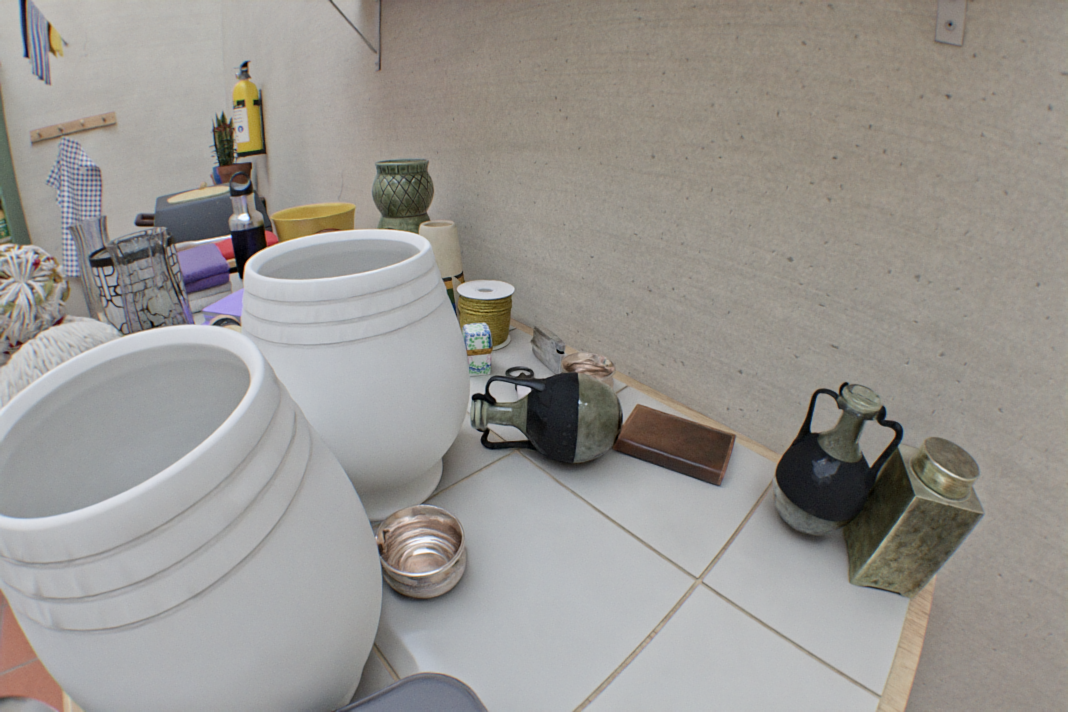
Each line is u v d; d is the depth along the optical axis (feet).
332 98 3.107
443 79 2.054
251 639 0.367
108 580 0.270
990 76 0.603
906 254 0.925
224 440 0.373
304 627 0.425
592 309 1.849
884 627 0.780
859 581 0.887
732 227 1.289
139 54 5.326
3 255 0.566
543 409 1.194
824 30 0.858
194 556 0.330
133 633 0.284
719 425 1.513
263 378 0.467
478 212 2.197
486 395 1.256
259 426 0.426
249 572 0.377
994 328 0.790
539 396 1.218
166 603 0.304
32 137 4.515
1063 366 0.658
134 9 4.836
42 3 3.600
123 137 5.818
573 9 1.385
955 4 0.580
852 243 1.030
